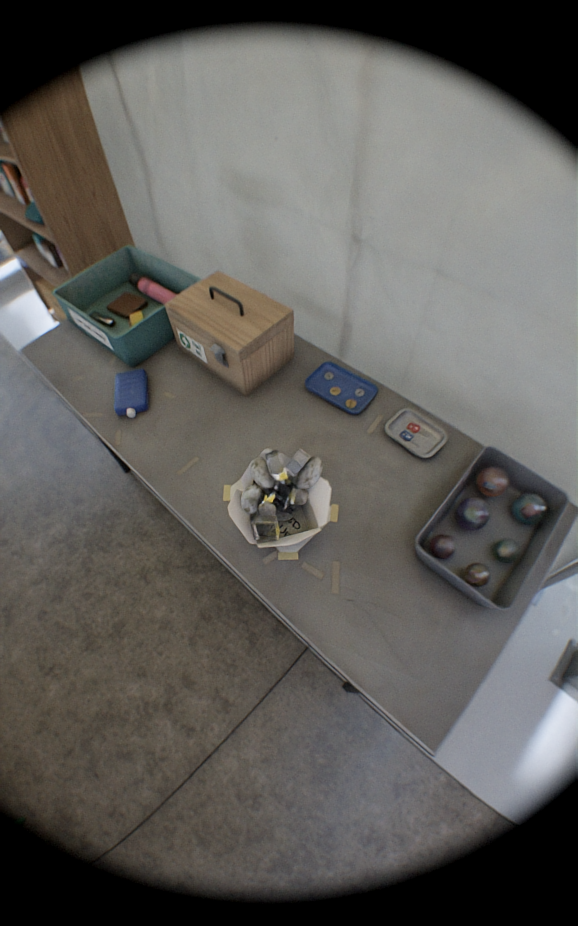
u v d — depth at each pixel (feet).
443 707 1.997
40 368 3.644
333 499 2.707
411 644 2.188
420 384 3.757
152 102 3.500
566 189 1.823
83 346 3.756
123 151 4.464
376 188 2.671
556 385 2.762
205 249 4.800
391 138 2.360
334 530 2.588
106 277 4.014
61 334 3.892
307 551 2.526
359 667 2.147
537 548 2.256
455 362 3.296
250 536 2.349
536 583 2.298
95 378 3.503
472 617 2.234
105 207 4.426
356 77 2.159
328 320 4.113
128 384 3.288
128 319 3.895
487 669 2.075
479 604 2.236
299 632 2.273
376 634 2.233
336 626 2.274
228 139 3.280
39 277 6.923
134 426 3.173
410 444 2.884
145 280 3.960
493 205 2.232
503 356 2.933
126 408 3.168
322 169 2.943
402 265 3.009
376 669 2.134
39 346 3.824
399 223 2.774
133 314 3.608
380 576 2.409
